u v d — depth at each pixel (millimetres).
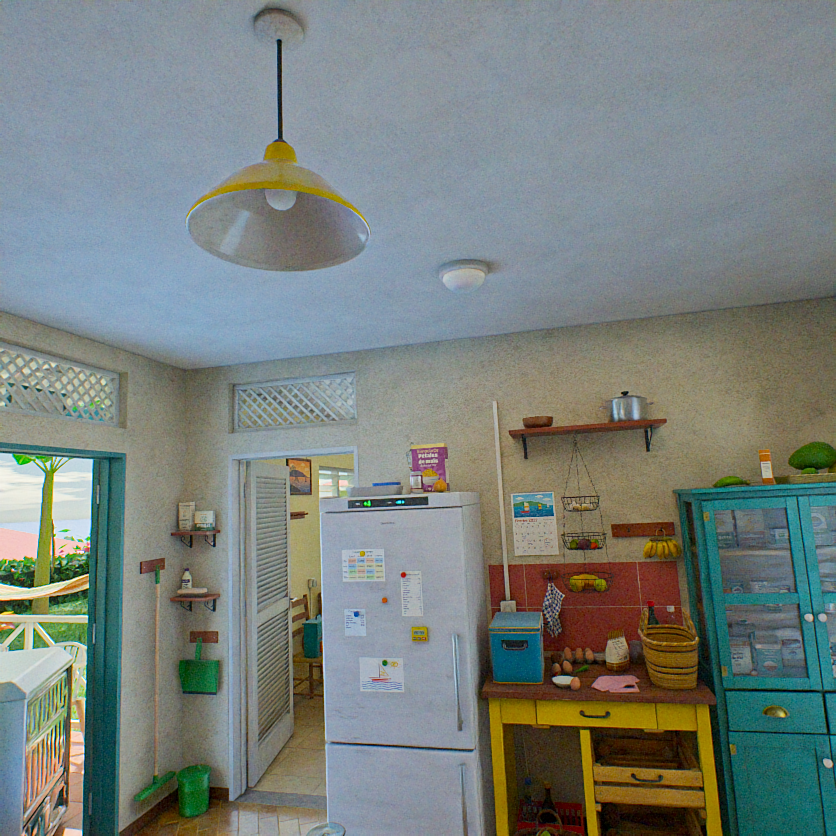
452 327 3172
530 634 2632
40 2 1029
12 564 10702
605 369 3191
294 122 1398
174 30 1108
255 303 2642
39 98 1269
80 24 1081
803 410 2924
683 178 1740
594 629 3023
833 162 1685
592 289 2675
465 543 2637
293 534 5212
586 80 1301
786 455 2916
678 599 2944
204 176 1607
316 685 5398
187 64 1196
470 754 2440
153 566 3378
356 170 1616
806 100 1402
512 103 1368
